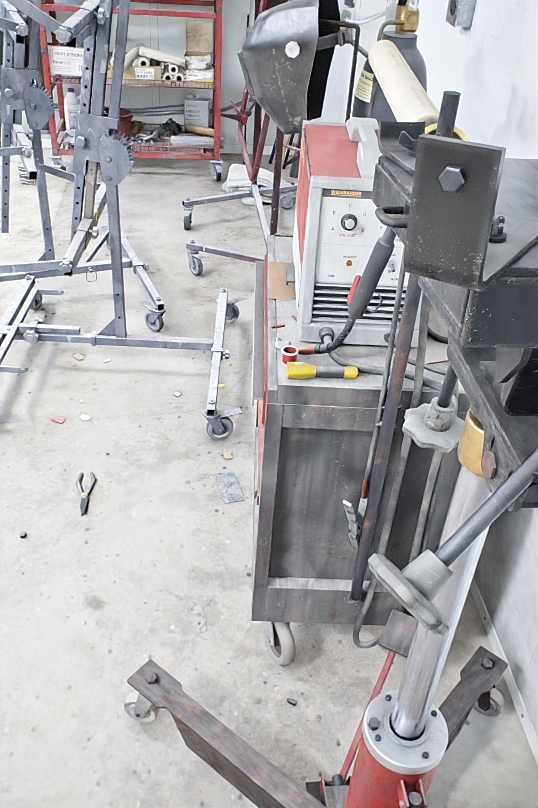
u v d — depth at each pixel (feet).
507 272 1.723
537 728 6.129
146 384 10.034
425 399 5.031
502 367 2.126
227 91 17.011
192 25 15.681
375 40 10.213
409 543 5.997
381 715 3.757
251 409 9.728
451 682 6.661
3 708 6.209
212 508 8.231
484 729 6.317
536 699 6.144
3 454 8.736
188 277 12.586
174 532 7.910
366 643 6.484
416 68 6.338
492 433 2.260
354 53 6.180
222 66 16.692
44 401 9.599
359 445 5.406
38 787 5.712
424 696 3.436
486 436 2.309
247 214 14.907
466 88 7.613
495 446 2.242
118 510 8.120
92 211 8.875
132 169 16.554
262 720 6.262
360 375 5.174
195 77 15.233
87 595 7.185
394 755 3.596
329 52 6.596
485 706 6.307
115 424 9.309
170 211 14.795
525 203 2.179
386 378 4.901
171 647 6.777
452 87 8.013
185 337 10.002
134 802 5.666
